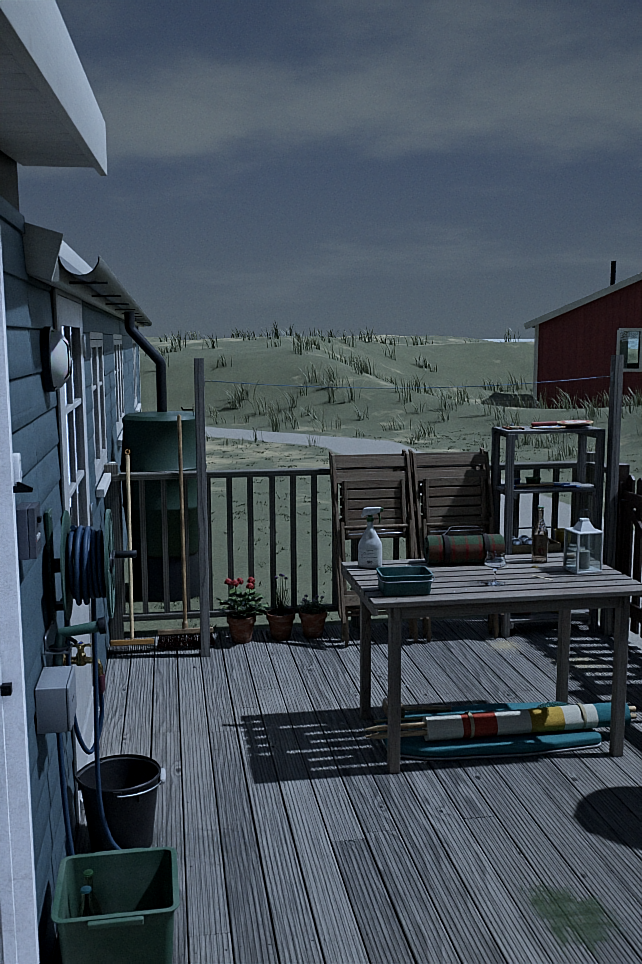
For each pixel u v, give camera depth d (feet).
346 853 10.585
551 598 12.325
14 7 3.210
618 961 8.729
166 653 17.334
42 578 8.984
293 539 18.486
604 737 13.614
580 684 15.699
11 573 7.173
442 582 13.015
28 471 8.375
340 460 18.065
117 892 8.963
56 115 5.497
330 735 13.721
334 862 10.398
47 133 6.264
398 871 10.231
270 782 12.305
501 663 16.723
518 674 16.191
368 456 18.375
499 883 10.000
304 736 13.700
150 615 18.219
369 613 14.055
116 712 14.617
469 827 11.140
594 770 12.595
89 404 14.984
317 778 12.407
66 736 10.548
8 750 7.367
